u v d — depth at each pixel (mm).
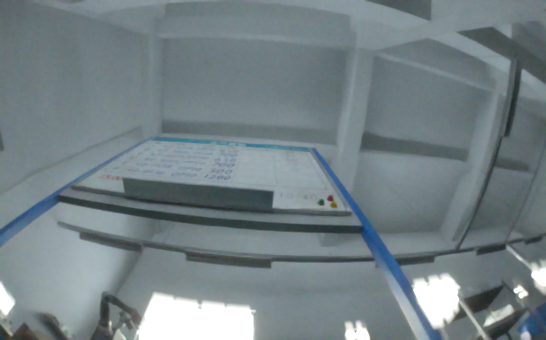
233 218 771
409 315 431
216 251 2978
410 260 3023
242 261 2946
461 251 3091
